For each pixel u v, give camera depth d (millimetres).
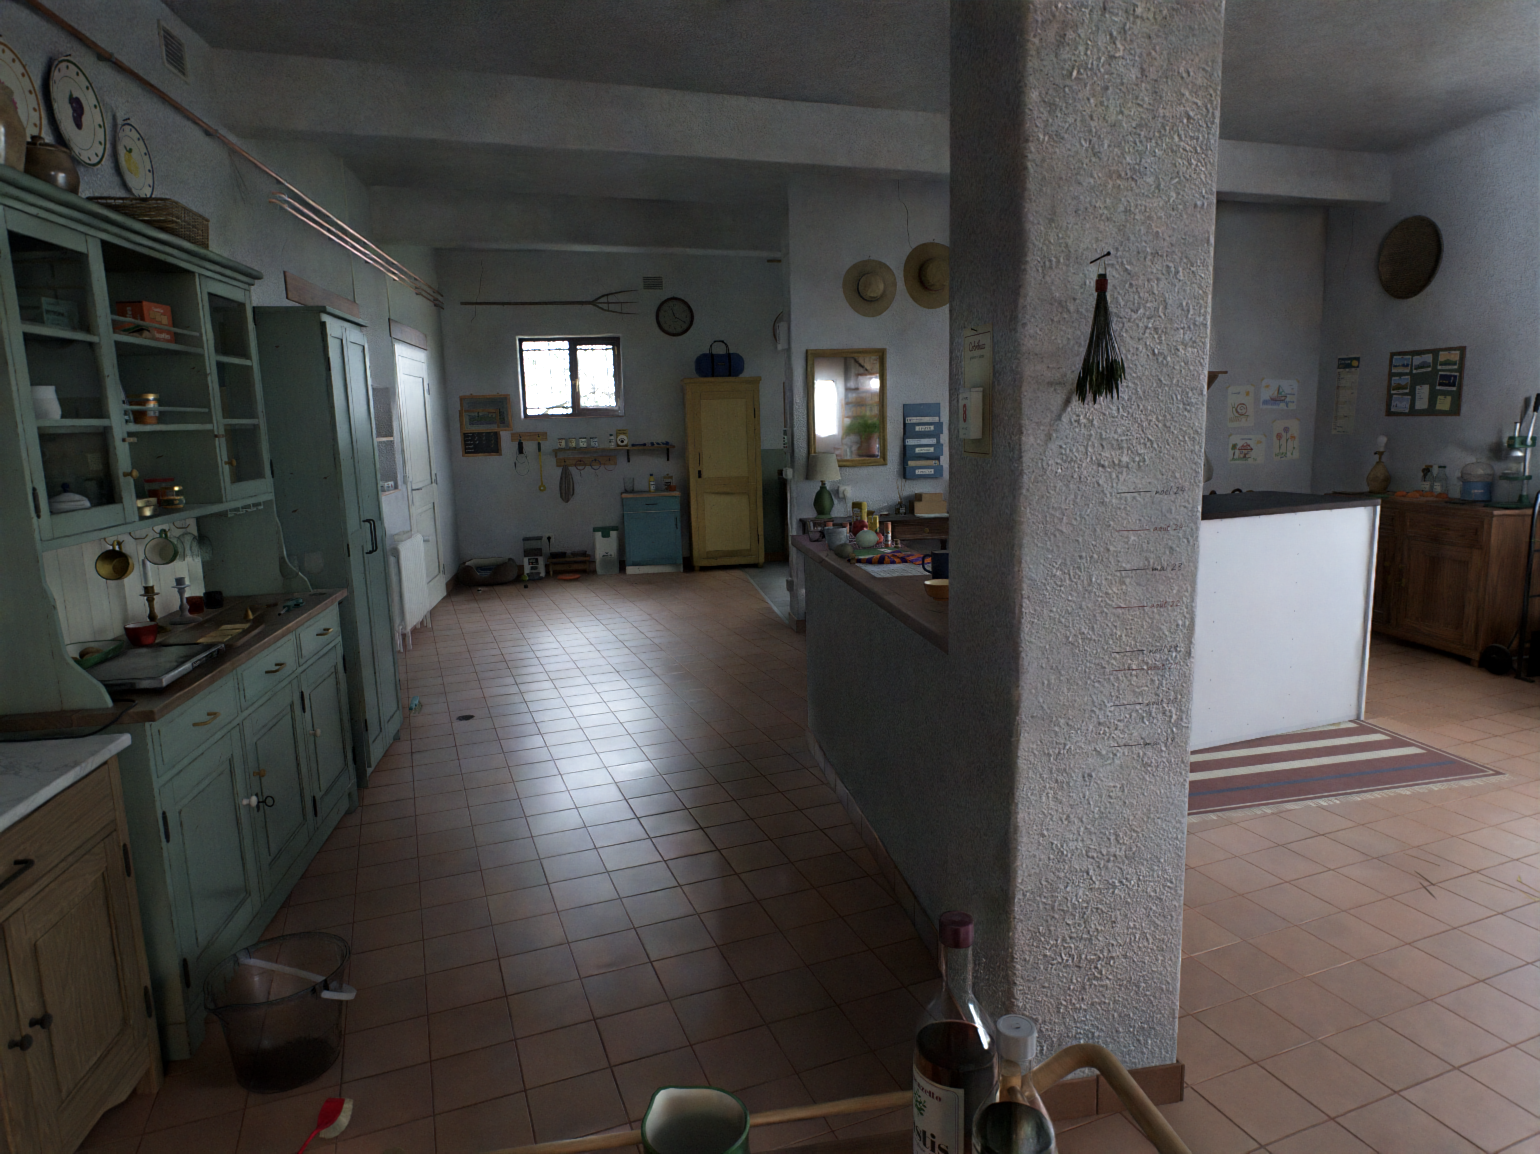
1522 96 5211
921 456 6686
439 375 9027
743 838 3520
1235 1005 2468
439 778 4198
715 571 9593
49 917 1882
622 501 9428
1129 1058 2100
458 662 6224
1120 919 2040
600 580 9243
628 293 9502
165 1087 2269
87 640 2836
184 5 3649
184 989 2348
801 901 3054
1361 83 4924
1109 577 1909
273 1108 2189
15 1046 1739
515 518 9662
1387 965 2623
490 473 9552
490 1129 2106
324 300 5443
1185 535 1923
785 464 10036
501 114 4485
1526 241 5494
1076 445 1854
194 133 3841
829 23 3982
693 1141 904
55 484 2550
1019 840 1969
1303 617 4403
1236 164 5959
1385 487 6411
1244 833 3449
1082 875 2007
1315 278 7043
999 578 1956
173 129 3653
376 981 2678
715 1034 2409
